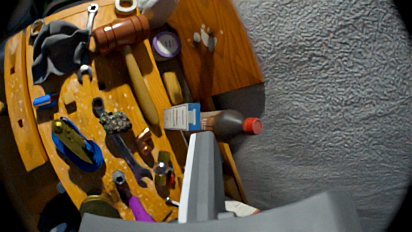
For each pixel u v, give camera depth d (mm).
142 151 371
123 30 311
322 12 211
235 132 339
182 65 502
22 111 221
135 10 393
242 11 345
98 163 314
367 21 150
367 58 180
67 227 583
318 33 238
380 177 192
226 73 424
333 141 286
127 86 381
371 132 207
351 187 262
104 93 350
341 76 236
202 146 90
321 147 316
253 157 511
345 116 251
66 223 662
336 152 285
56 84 281
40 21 226
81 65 313
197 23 420
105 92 351
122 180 319
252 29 349
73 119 305
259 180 529
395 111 152
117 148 359
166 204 409
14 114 204
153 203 390
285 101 358
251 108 452
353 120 238
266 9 297
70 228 593
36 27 229
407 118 127
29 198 605
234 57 395
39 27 236
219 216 60
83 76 322
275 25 300
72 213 712
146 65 409
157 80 424
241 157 560
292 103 345
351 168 258
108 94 355
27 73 229
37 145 243
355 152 244
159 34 415
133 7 371
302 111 330
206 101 513
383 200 176
